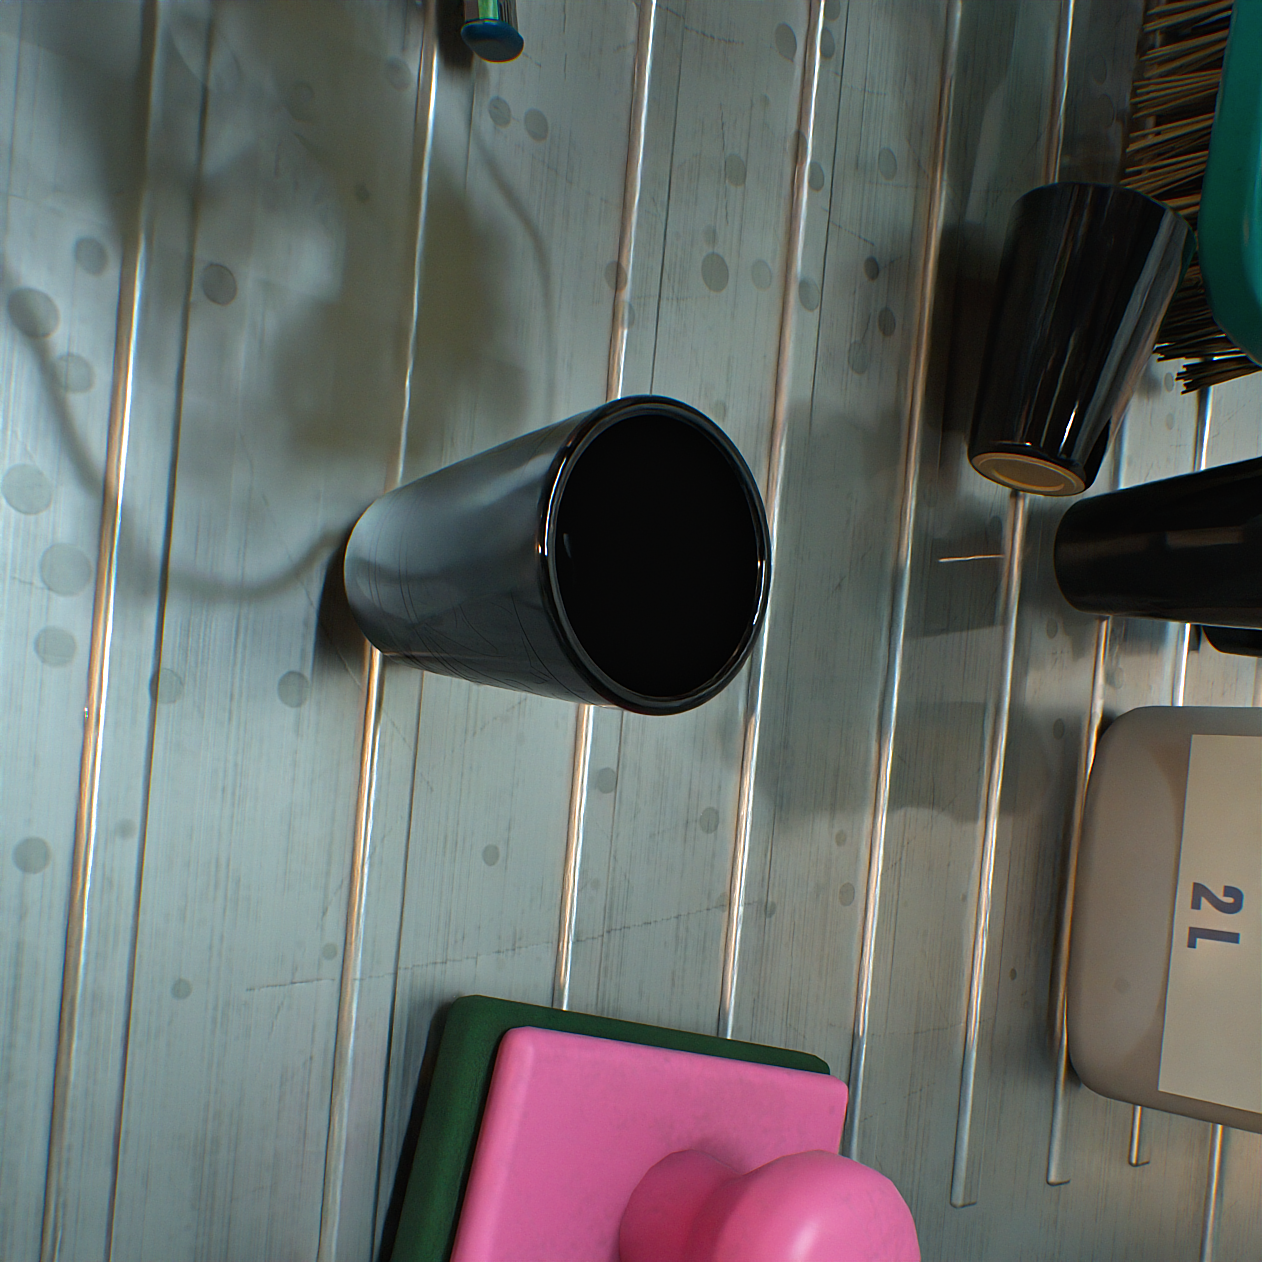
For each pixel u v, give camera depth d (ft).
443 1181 0.766
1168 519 1.090
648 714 0.621
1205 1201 1.501
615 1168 0.810
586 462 0.677
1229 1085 1.124
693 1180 0.813
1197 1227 1.491
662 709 0.624
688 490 0.669
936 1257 1.167
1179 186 1.199
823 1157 0.769
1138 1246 1.405
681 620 0.686
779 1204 0.731
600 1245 0.806
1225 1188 1.501
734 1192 0.762
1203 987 1.144
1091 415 1.020
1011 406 1.027
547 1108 0.772
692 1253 0.768
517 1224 0.764
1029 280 1.026
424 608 0.660
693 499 0.671
